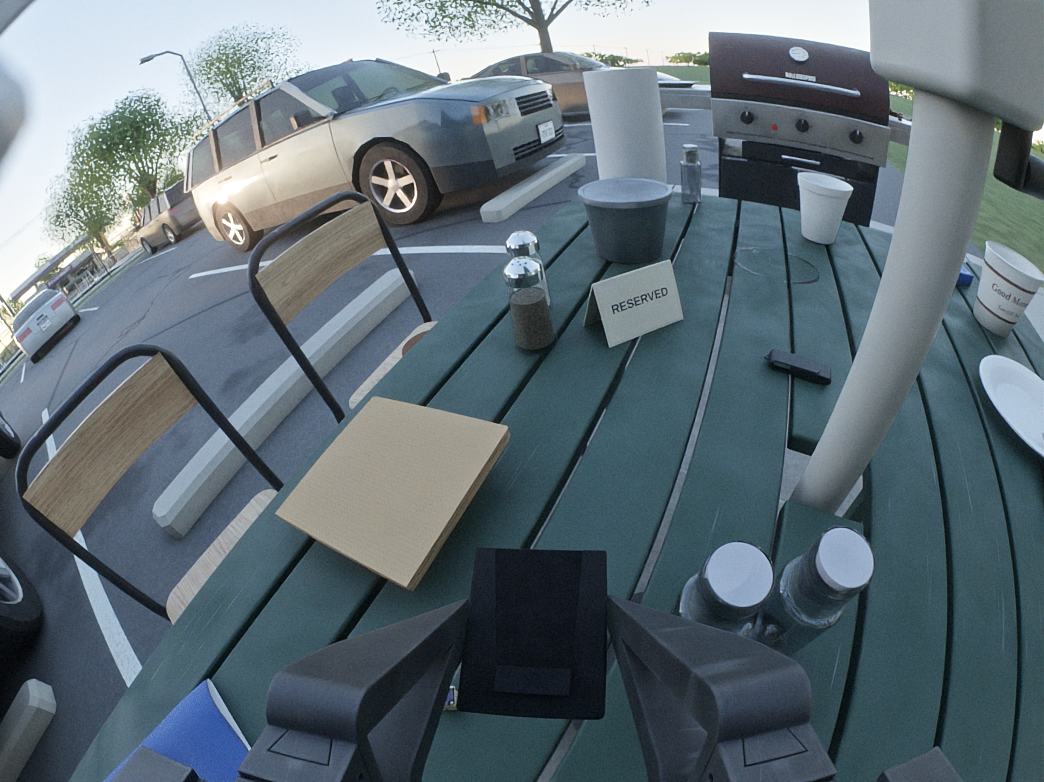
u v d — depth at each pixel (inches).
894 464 8.26
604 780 6.39
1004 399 7.42
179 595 26.38
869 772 4.42
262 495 30.88
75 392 19.26
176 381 24.49
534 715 4.26
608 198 16.05
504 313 17.79
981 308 9.47
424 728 3.74
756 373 11.82
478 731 7.66
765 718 2.03
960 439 7.66
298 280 30.11
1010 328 8.35
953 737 3.77
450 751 7.49
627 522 9.93
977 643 4.58
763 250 16.75
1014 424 6.40
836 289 13.62
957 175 2.52
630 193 16.10
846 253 15.31
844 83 26.21
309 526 10.59
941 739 3.96
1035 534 4.82
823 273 14.54
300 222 28.29
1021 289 6.79
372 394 15.98
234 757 7.77
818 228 15.70
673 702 3.57
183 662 10.18
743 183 45.49
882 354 5.55
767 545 8.39
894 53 2.12
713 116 40.40
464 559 10.47
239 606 11.10
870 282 13.40
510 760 7.11
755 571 4.69
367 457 11.69
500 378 14.65
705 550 8.85
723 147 47.00
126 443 23.22
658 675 3.24
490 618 4.97
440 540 9.65
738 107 37.28
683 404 11.82
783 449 9.84
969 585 5.44
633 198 15.58
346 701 2.58
